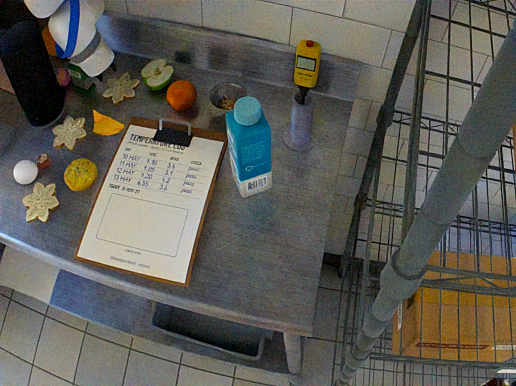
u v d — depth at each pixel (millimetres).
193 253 602
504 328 853
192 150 707
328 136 851
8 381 752
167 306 1056
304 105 736
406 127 1034
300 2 760
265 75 861
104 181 595
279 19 785
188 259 591
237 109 578
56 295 900
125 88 710
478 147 236
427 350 861
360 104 972
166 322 1039
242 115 576
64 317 1019
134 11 721
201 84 806
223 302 581
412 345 821
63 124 605
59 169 564
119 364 1039
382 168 1152
